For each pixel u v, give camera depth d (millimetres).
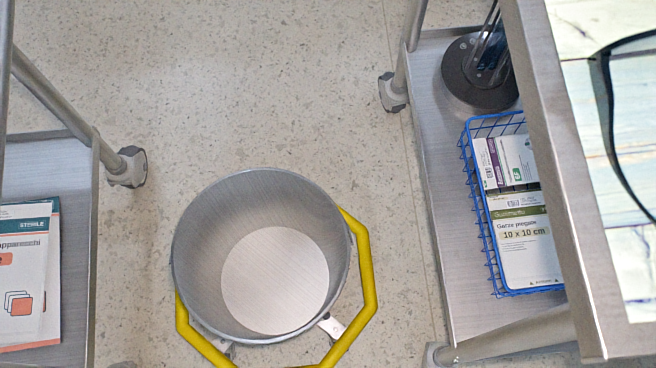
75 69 1493
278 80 1479
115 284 1317
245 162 1409
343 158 1410
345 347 1161
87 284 1007
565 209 434
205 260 1129
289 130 1435
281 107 1455
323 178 1394
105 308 1301
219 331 934
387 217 1362
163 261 1333
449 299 1004
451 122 1110
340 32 1523
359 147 1419
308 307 1206
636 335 401
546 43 475
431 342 1158
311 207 1101
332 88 1471
